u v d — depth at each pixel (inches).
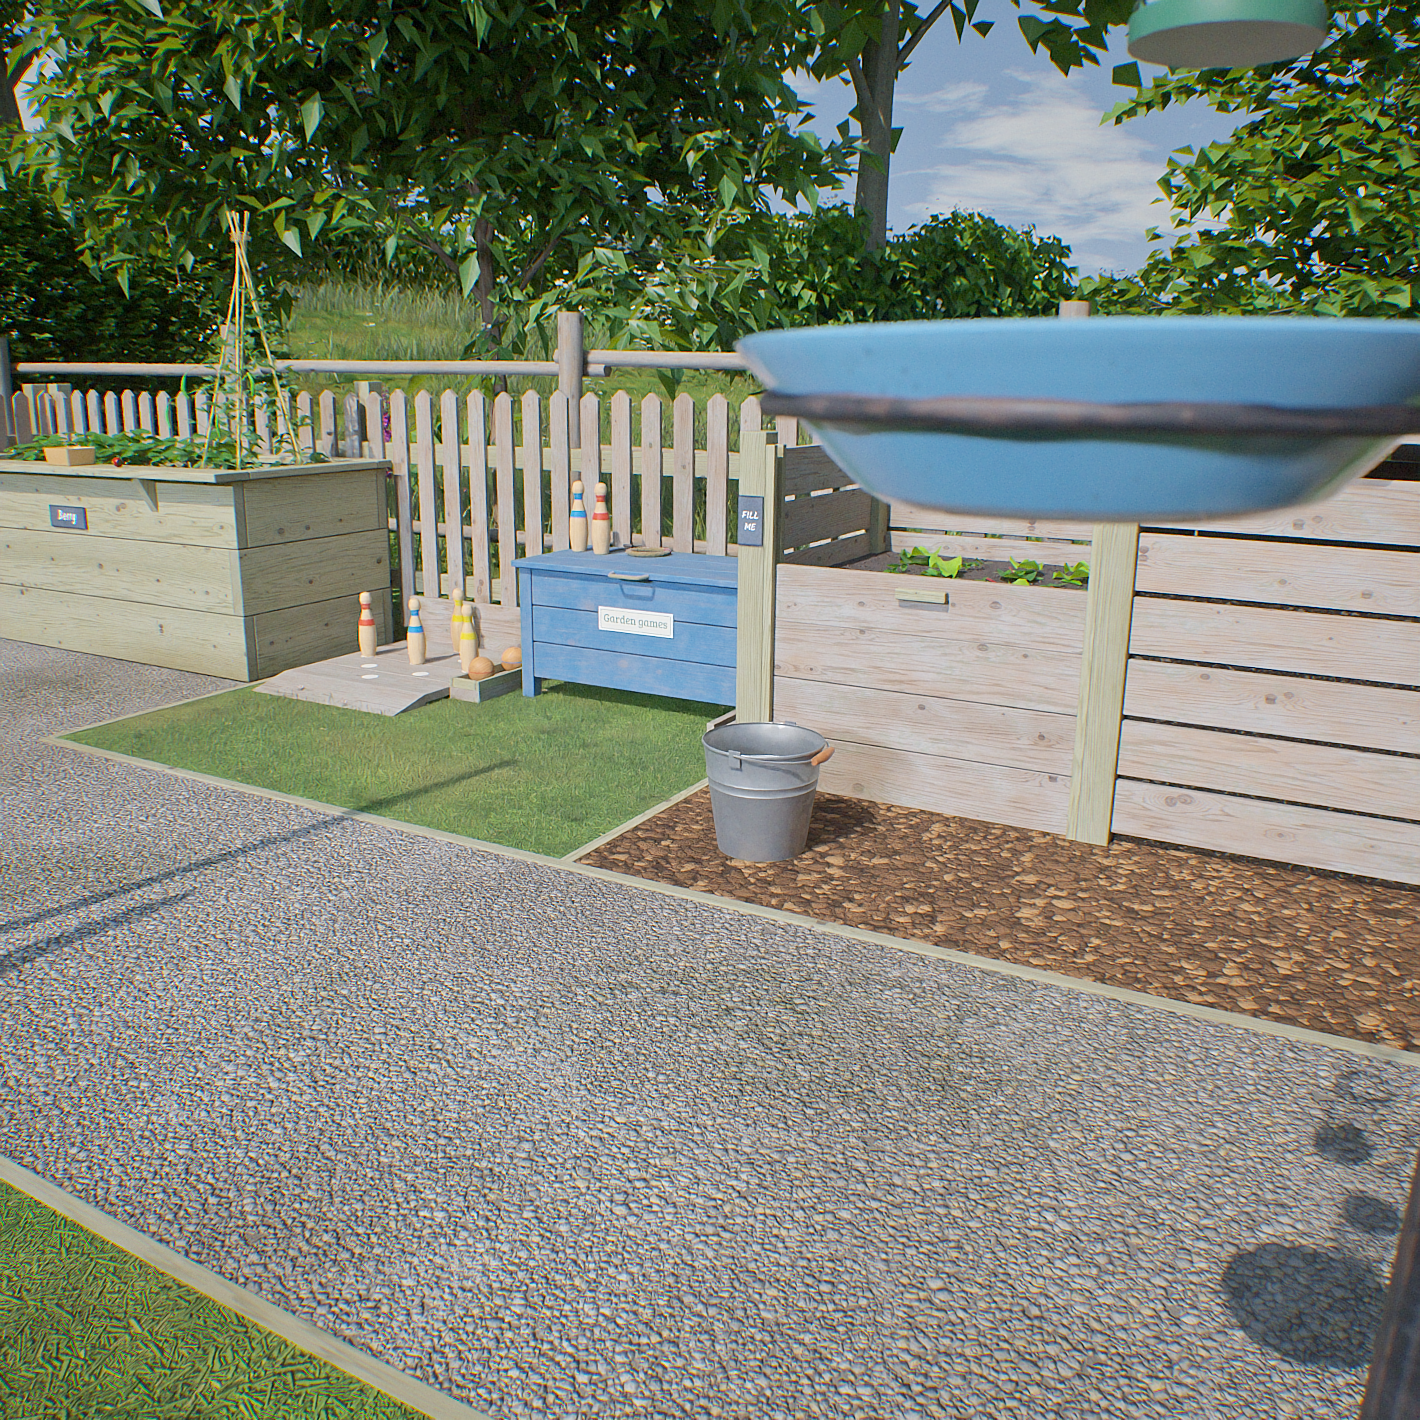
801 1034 75.22
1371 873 96.20
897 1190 60.48
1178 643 99.75
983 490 11.45
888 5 679.99
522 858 102.39
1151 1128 65.50
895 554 140.86
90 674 164.63
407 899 94.23
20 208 266.60
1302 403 10.00
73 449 164.55
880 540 141.80
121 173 238.20
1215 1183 60.78
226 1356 48.98
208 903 92.93
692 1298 53.09
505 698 153.14
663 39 240.22
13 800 114.95
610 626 145.69
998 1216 58.51
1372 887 96.90
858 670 114.65
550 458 166.46
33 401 217.35
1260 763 98.62
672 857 102.70
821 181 254.11
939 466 11.48
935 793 113.59
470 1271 54.55
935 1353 49.96
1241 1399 47.26
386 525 178.46
